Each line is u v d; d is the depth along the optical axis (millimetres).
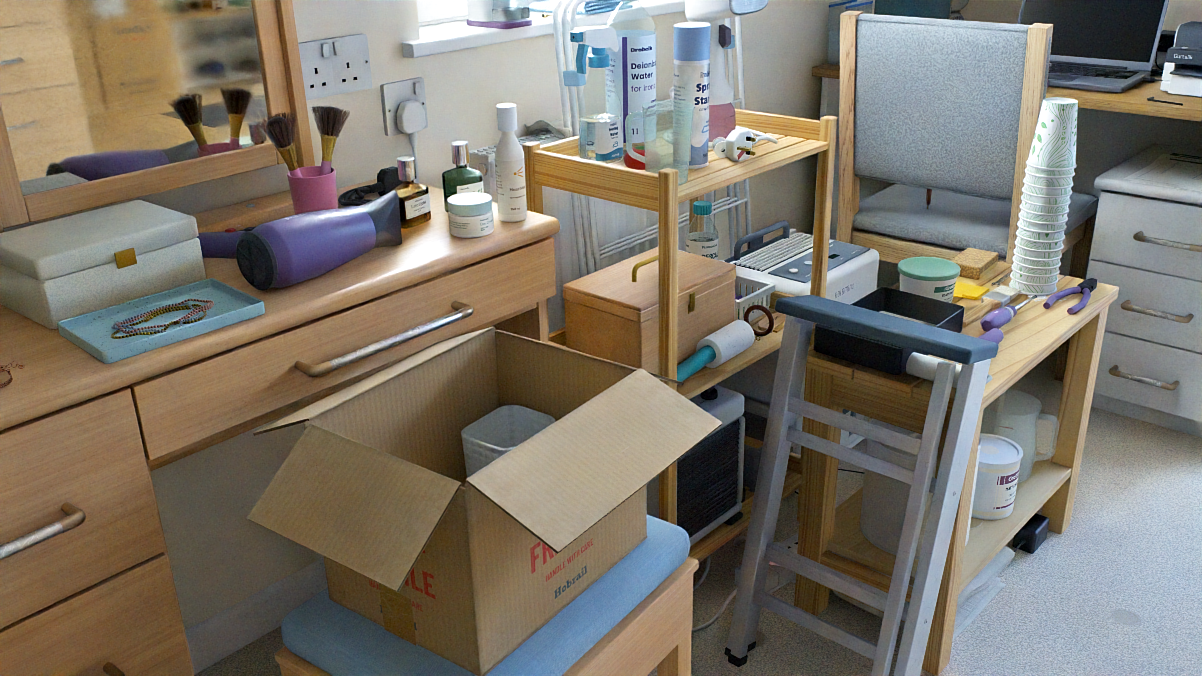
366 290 1353
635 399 1178
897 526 1782
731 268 1876
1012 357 1678
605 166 1622
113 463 1170
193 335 1207
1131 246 2383
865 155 2366
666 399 1192
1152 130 2654
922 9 2763
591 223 2045
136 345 1162
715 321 1881
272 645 1859
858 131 2352
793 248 2234
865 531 1851
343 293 1332
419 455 1290
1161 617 1874
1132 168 2440
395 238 1462
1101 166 2761
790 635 1852
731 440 1903
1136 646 1807
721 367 1809
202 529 1754
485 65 1953
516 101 2033
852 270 2153
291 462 1108
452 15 2033
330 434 1110
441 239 1508
